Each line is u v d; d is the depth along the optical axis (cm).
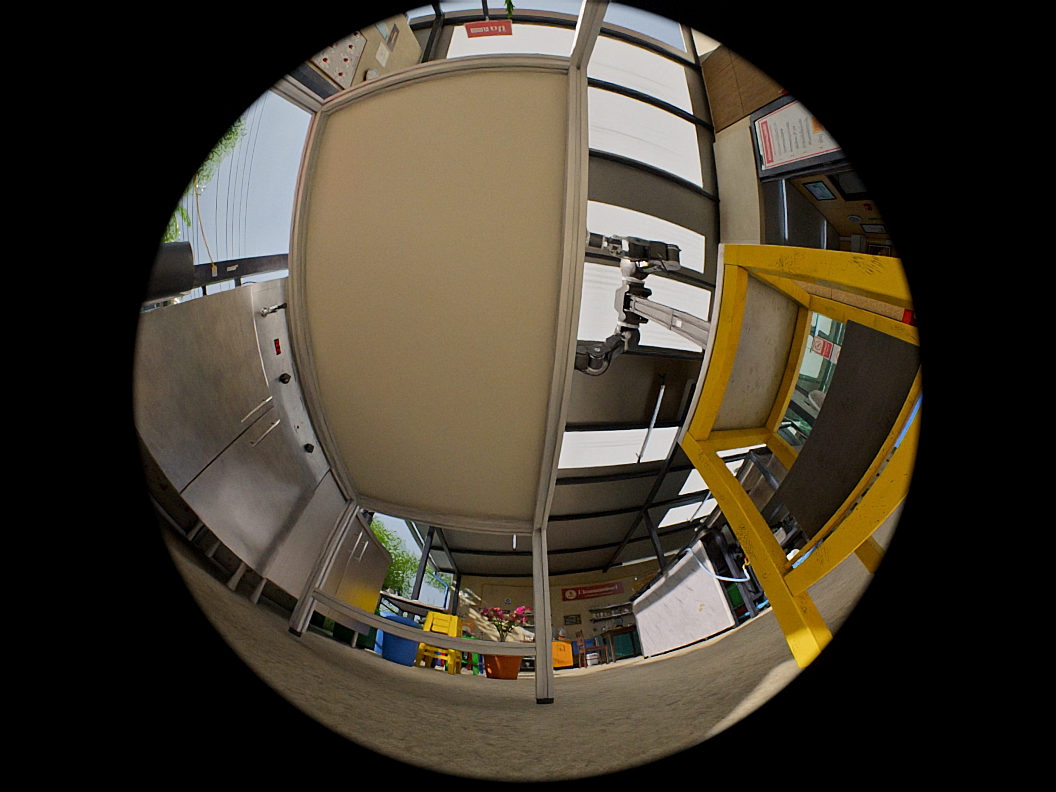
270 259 71.3
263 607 26.2
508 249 52.7
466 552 494.8
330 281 52.6
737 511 22.2
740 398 36.7
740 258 22.5
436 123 34.5
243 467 37.8
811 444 14.9
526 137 38.7
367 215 45.6
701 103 125.7
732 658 17.0
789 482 17.4
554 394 63.0
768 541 15.4
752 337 31.5
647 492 446.7
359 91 20.2
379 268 52.8
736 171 149.5
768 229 184.3
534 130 37.5
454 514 90.8
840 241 140.9
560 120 35.6
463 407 69.9
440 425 72.4
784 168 79.1
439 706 16.5
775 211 166.4
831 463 11.1
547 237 51.5
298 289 48.8
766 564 13.4
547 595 61.4
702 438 36.2
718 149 157.7
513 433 73.5
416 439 74.8
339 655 28.7
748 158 118.0
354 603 78.8
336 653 29.3
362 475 83.7
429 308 58.2
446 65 20.8
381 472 82.1
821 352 122.6
